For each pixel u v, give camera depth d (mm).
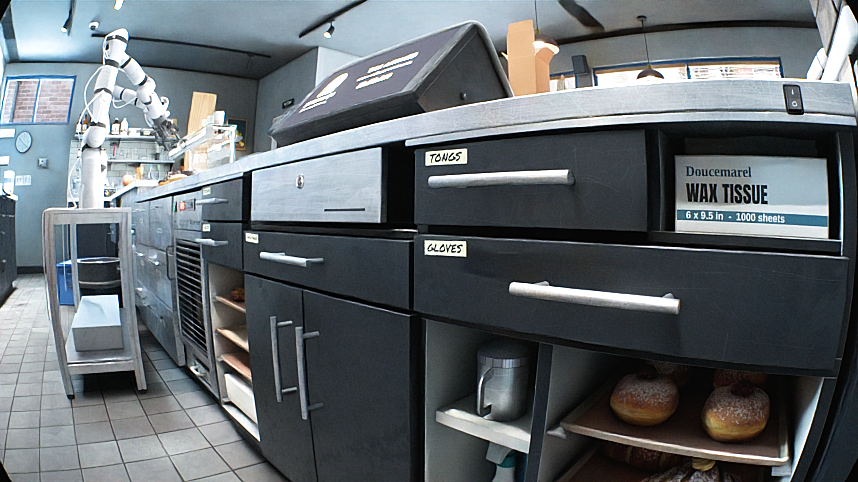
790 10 2495
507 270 455
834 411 229
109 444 932
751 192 301
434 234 544
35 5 2196
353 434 653
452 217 503
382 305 618
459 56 608
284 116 856
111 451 899
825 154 286
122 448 938
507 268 455
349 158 624
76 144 4157
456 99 607
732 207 315
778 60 3045
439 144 525
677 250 332
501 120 445
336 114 653
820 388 238
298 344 672
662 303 306
